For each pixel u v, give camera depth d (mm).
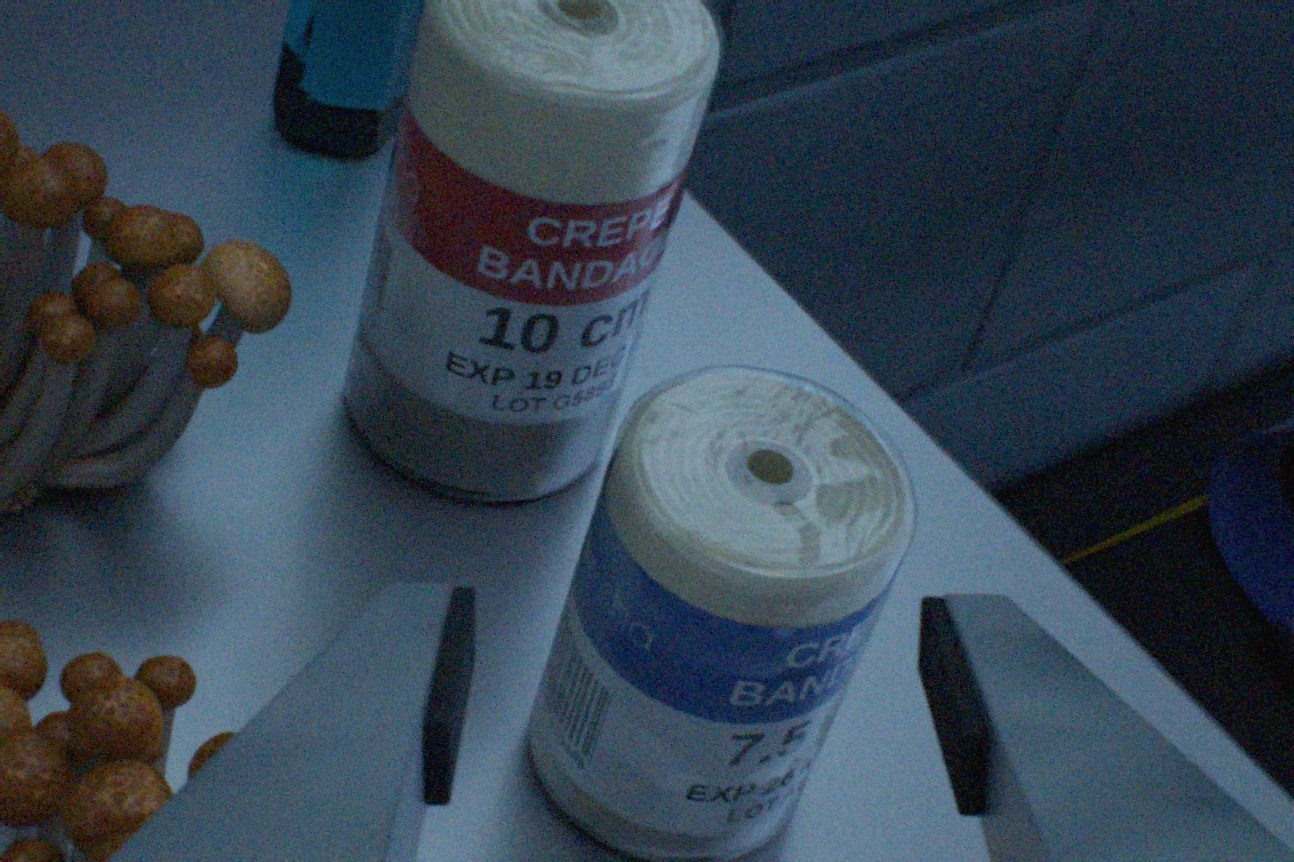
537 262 486
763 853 486
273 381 544
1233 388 1446
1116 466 1367
